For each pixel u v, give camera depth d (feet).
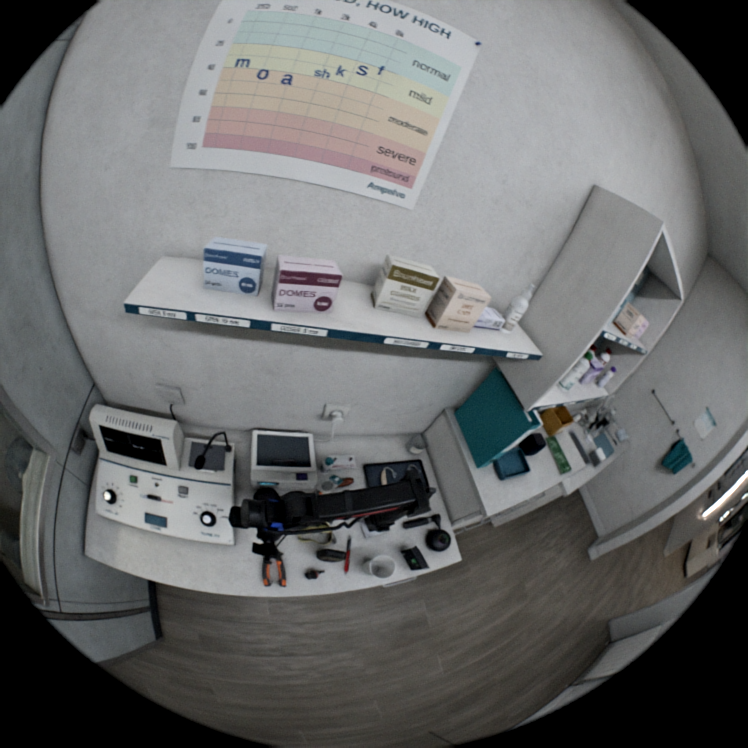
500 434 2.483
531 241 1.824
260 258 1.220
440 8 0.596
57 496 0.871
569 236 1.808
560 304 1.920
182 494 1.856
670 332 4.117
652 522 2.603
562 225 1.745
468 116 1.147
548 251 1.914
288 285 1.237
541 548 4.377
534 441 2.875
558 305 1.941
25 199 0.511
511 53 0.791
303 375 2.394
